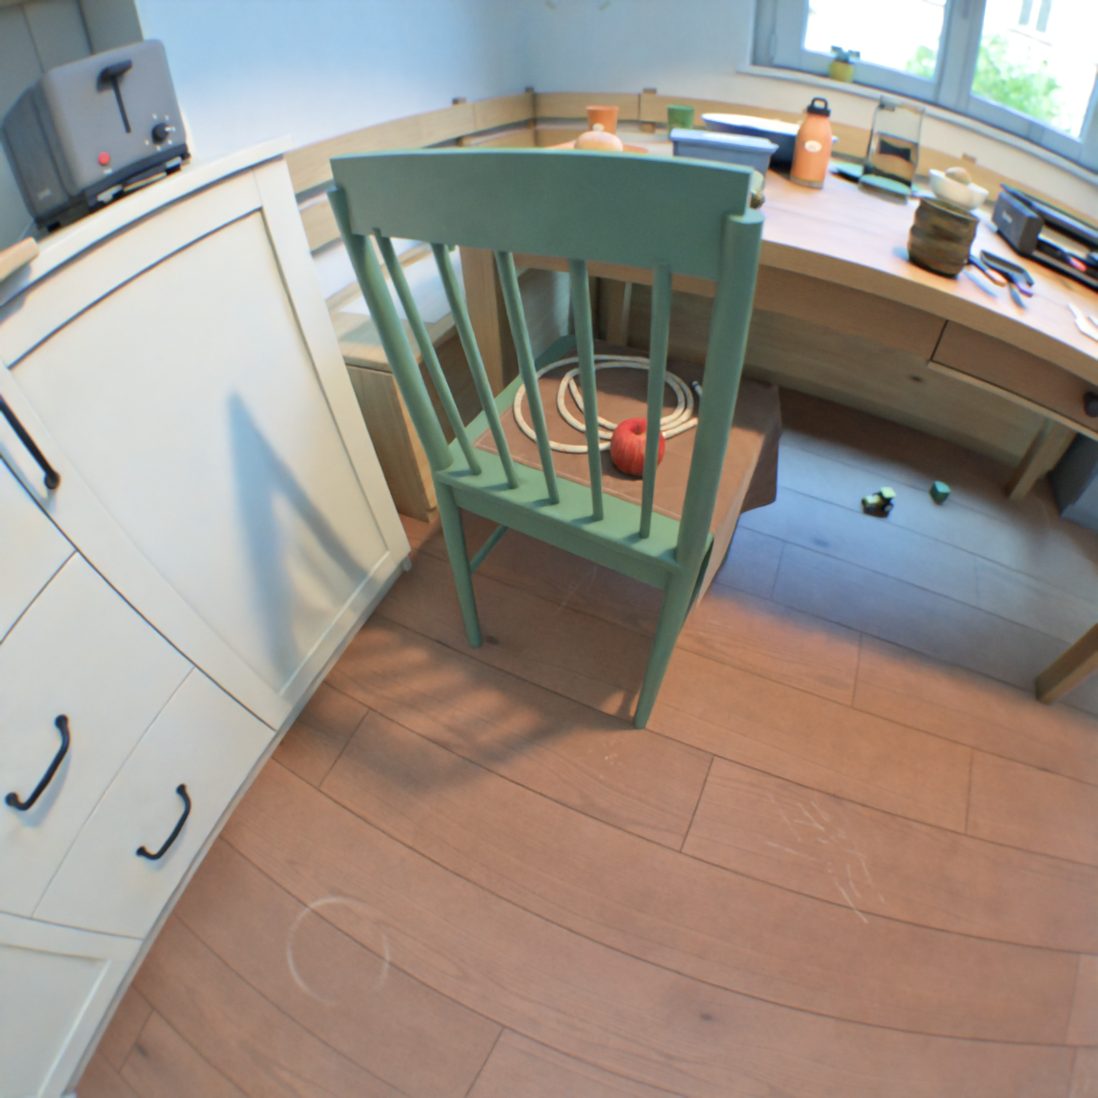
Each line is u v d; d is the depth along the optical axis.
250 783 0.863
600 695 0.983
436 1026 0.618
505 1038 0.609
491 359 0.918
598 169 0.285
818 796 0.833
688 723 0.940
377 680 1.012
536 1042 0.605
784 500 1.293
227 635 0.713
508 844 0.812
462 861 0.793
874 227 0.609
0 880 0.352
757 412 0.786
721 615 1.085
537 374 0.849
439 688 1.000
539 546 1.219
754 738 0.913
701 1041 0.592
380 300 0.494
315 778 0.881
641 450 0.653
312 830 0.818
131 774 0.568
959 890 0.683
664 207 0.290
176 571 0.597
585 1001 0.646
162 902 0.638
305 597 0.864
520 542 1.229
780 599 1.104
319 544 0.860
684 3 1.084
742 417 0.778
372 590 1.039
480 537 1.242
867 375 1.430
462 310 0.454
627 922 0.724
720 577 1.147
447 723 0.954
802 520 1.248
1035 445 1.150
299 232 0.585
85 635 0.475
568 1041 0.605
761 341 1.522
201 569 0.637
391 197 0.369
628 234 0.313
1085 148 0.844
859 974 0.626
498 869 0.785
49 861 0.430
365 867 0.782
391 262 0.433
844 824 0.795
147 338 0.458
